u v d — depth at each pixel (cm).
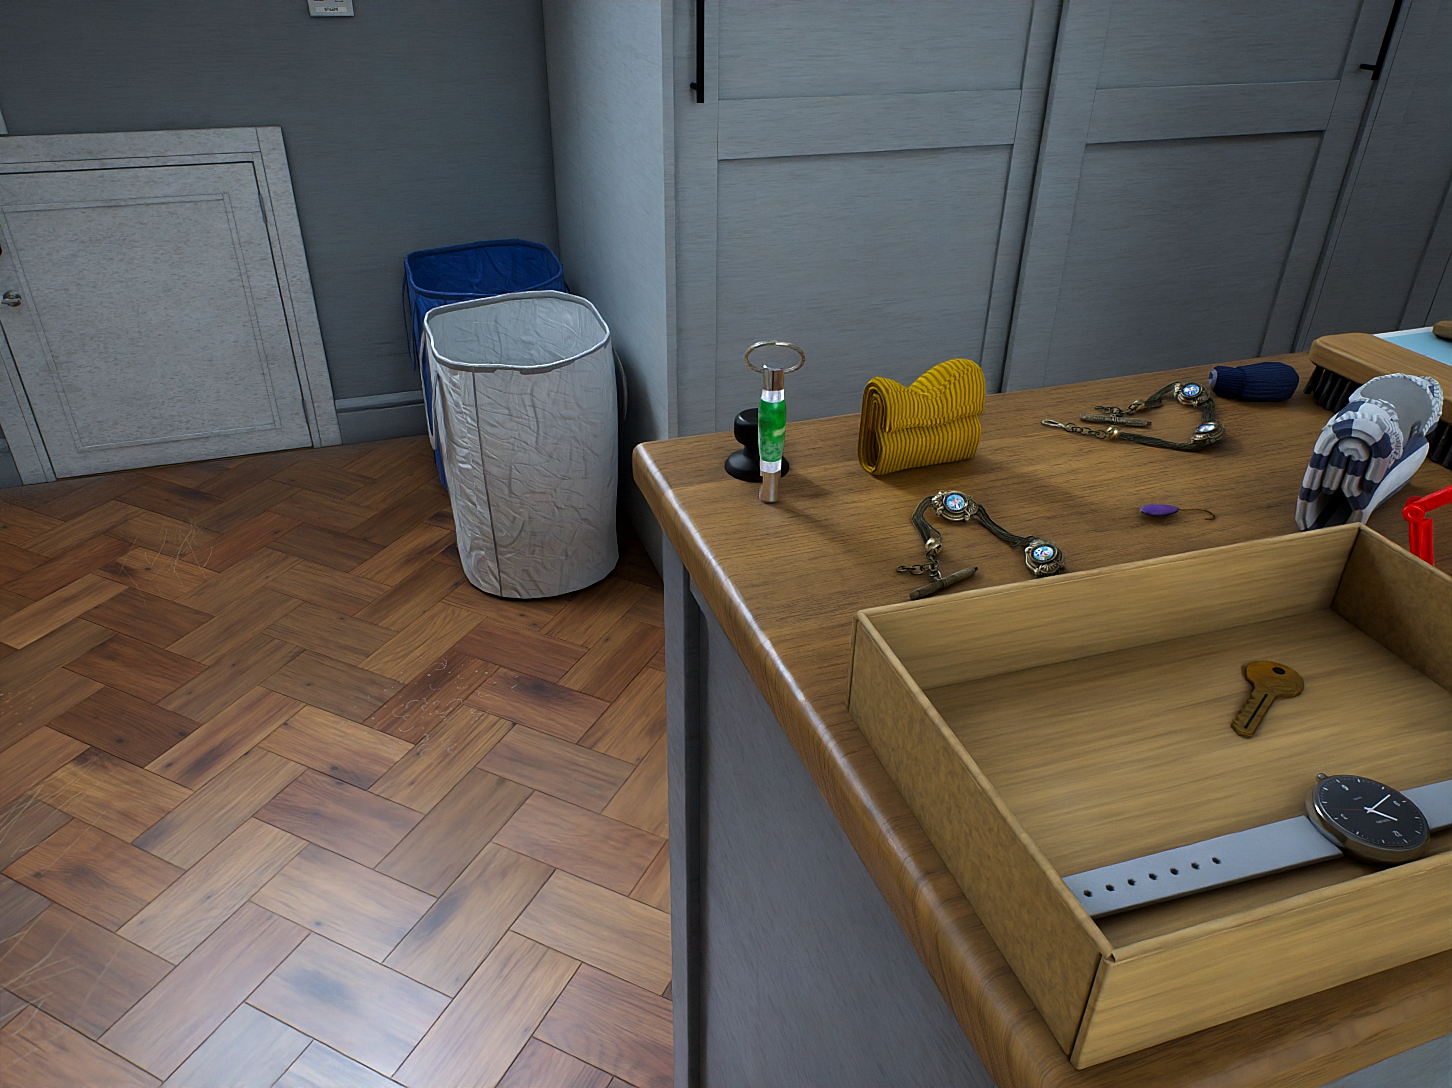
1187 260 210.1
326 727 170.4
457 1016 126.2
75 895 140.7
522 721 172.4
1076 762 38.1
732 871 65.2
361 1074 119.7
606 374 188.9
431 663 185.3
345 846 148.8
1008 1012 29.9
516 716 173.5
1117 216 199.2
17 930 135.8
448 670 183.7
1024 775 37.5
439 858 147.2
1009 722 40.0
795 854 52.5
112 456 243.1
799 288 187.4
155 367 236.8
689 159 168.5
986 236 195.3
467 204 243.7
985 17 174.5
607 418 192.4
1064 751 38.6
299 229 232.9
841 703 41.4
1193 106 192.0
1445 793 36.6
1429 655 42.6
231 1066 120.3
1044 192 190.2
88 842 148.7
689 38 159.4
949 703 40.9
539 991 129.3
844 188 180.9
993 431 63.7
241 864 145.7
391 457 254.8
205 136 218.0
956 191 188.6
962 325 203.3
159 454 246.5
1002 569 50.2
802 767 47.2
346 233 237.9
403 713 173.7
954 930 32.3
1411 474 57.0
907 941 39.1
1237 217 209.1
